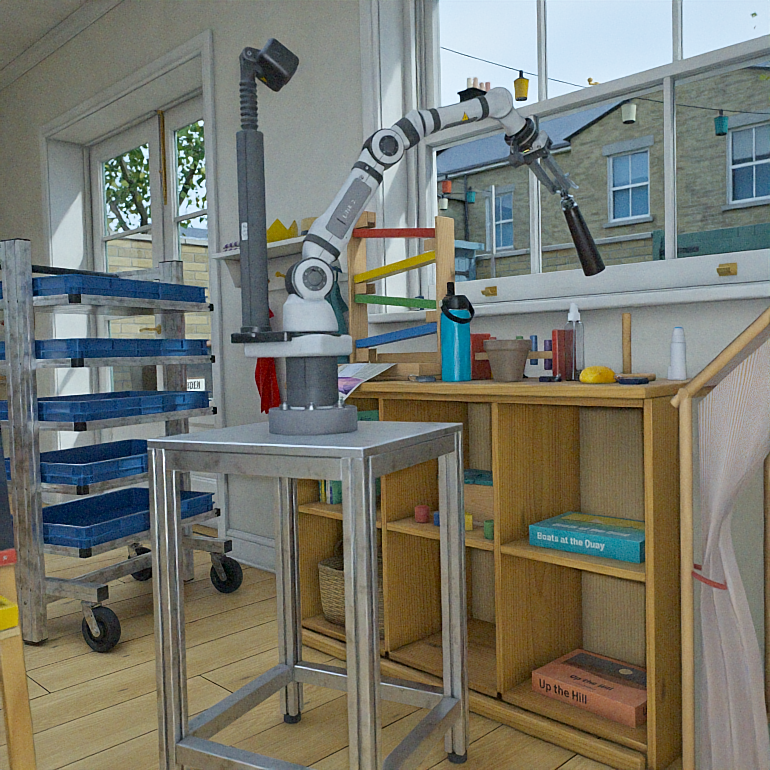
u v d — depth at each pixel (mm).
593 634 1986
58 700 1914
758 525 1656
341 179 2635
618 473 1914
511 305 2088
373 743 1222
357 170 1479
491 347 1796
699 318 1787
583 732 1688
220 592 2759
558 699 1717
